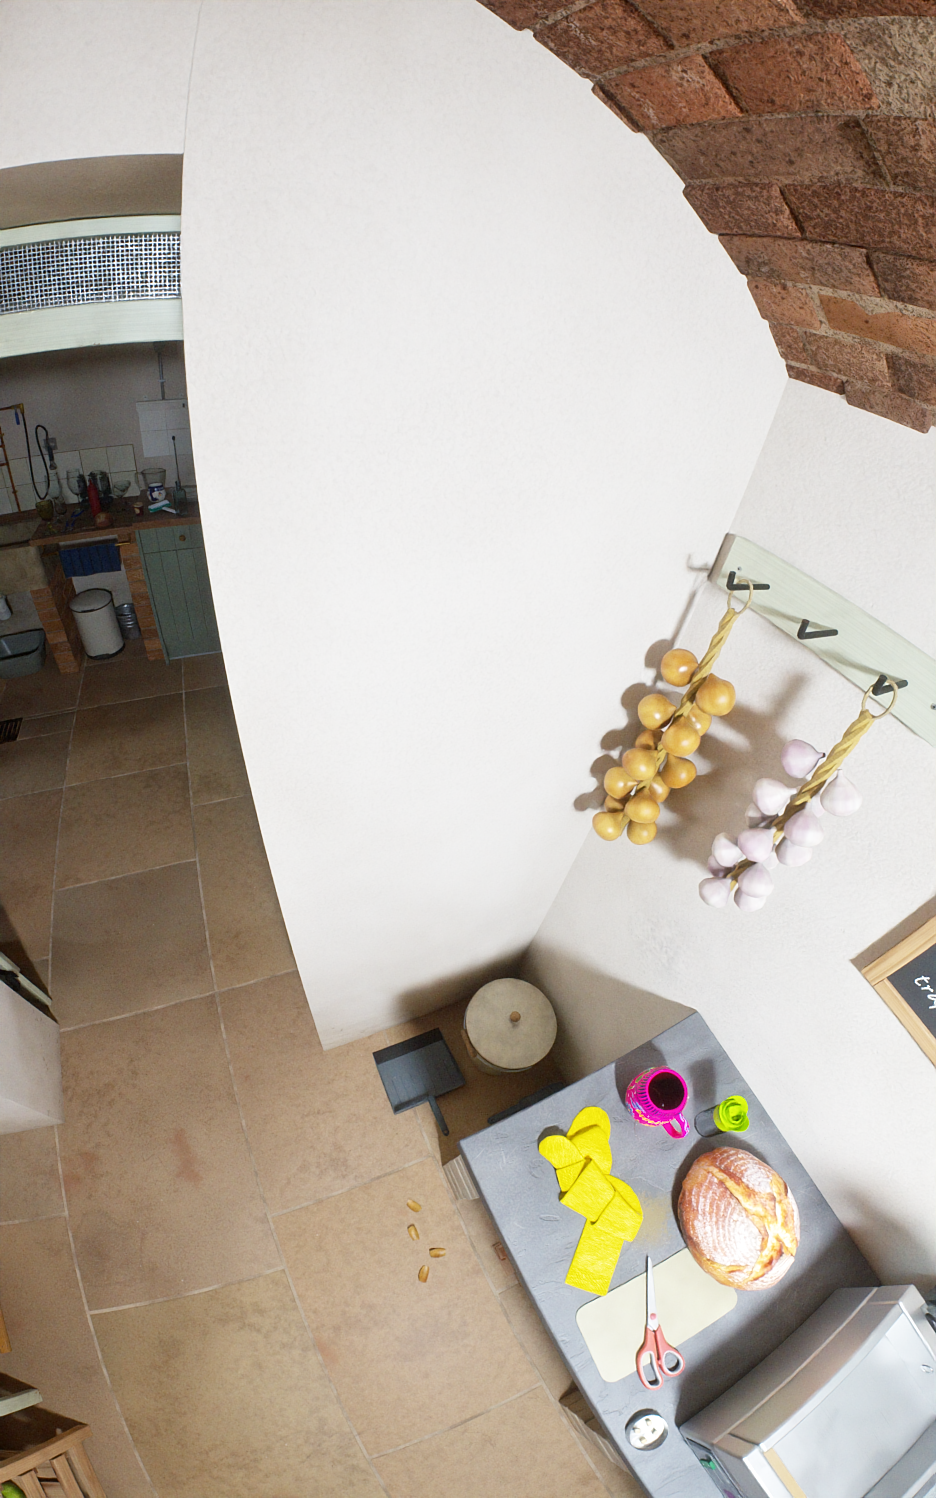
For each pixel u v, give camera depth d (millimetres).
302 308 338
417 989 1479
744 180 303
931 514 461
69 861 1865
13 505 2327
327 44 197
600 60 231
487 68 241
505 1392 882
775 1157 751
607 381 485
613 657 805
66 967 1560
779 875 753
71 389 2112
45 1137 1150
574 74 257
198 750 2441
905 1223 542
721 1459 318
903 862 568
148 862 1943
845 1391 364
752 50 160
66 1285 864
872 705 579
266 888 1963
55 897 1740
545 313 413
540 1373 928
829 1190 686
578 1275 601
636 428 538
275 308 330
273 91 213
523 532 577
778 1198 623
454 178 304
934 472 444
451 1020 1701
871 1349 372
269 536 458
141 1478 499
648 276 416
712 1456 329
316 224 297
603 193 344
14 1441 436
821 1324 483
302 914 926
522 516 561
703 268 425
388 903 1034
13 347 409
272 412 385
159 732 2485
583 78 261
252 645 527
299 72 208
